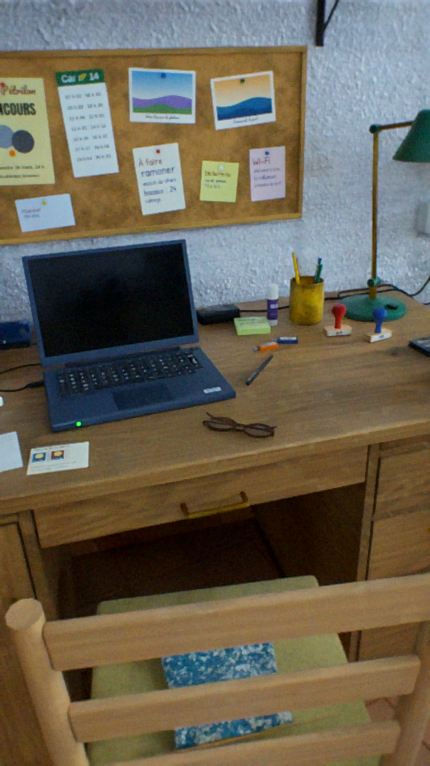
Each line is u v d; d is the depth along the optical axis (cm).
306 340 129.1
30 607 44.6
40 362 123.1
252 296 156.7
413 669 54.5
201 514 90.3
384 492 104.0
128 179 133.8
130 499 89.6
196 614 45.4
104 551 177.7
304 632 48.7
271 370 115.8
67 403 102.6
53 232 134.3
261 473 94.5
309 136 142.5
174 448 91.5
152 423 98.7
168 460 88.5
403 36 138.4
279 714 80.6
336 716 81.8
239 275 153.1
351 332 130.4
